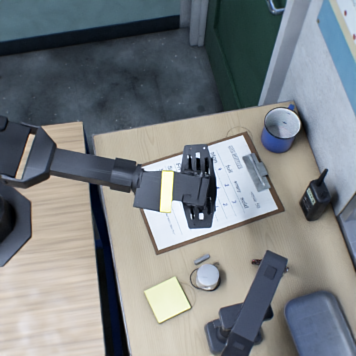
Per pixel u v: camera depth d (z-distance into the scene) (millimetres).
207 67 2651
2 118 901
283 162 1401
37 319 1180
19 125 911
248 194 1357
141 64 2648
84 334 1170
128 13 2579
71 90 2575
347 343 1210
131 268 1275
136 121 2514
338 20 1141
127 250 1293
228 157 1398
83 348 1158
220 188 1362
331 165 1319
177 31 2737
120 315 2147
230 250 1300
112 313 2016
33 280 1215
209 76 2629
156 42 2705
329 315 1240
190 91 2591
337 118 1237
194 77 2625
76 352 1154
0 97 2548
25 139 907
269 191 1362
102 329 1176
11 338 1162
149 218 1323
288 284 1269
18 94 2558
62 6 2453
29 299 1197
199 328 1222
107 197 1348
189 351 1201
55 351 1154
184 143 1417
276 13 1477
